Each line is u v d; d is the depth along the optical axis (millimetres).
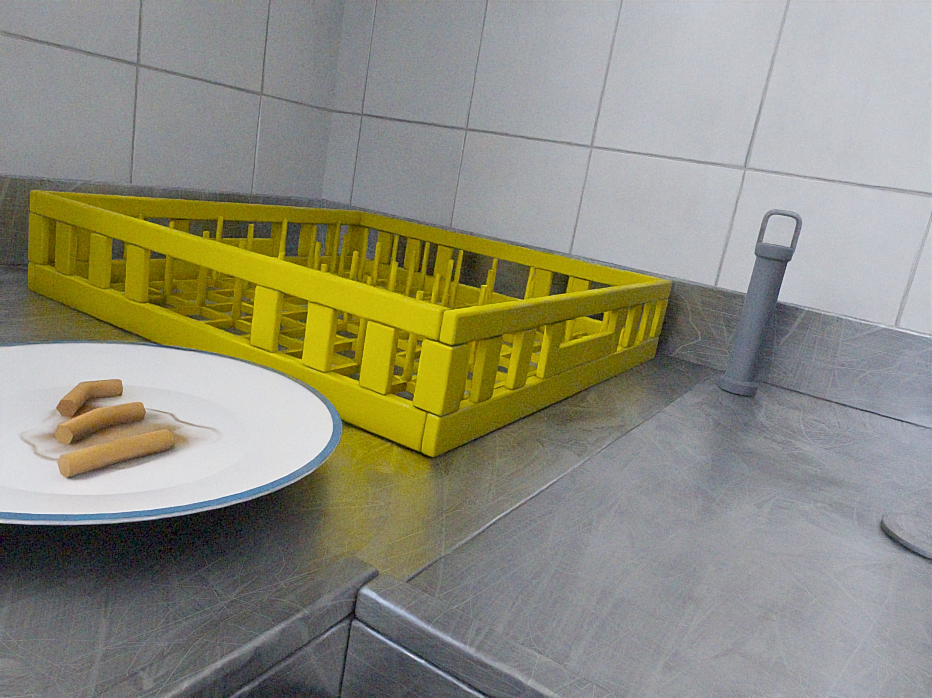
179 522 349
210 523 353
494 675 264
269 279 535
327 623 286
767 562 412
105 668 250
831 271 834
